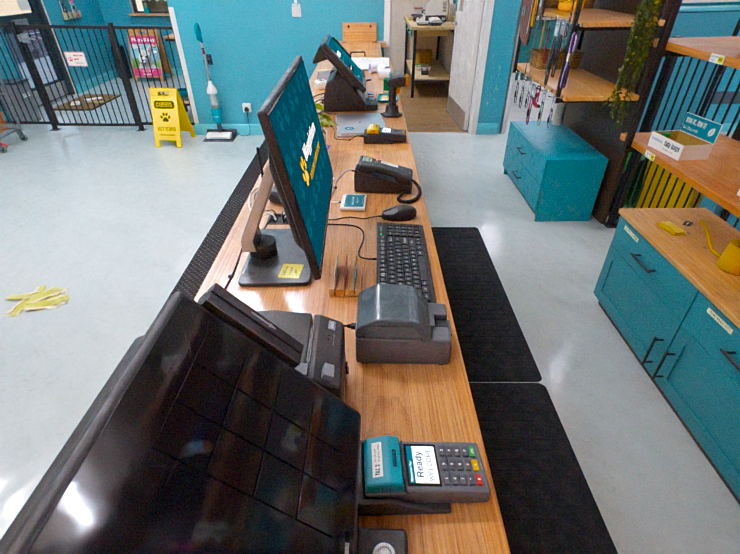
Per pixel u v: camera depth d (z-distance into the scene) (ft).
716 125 5.834
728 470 5.135
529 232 10.511
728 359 4.945
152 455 1.168
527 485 5.344
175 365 1.378
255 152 15.188
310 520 1.409
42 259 9.610
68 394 6.565
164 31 24.734
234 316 1.668
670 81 12.108
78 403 6.428
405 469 2.012
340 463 1.663
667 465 5.599
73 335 7.617
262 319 1.776
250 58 15.333
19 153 15.072
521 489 5.299
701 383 5.559
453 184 12.875
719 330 5.241
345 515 1.536
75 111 19.473
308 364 2.114
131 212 11.453
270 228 4.211
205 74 15.631
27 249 9.952
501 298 8.359
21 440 5.938
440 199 12.043
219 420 1.373
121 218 11.179
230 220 11.059
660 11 5.970
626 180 10.059
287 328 2.318
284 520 1.347
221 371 1.490
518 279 8.925
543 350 7.266
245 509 1.274
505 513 5.068
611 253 7.516
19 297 8.403
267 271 3.533
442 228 10.627
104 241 10.237
